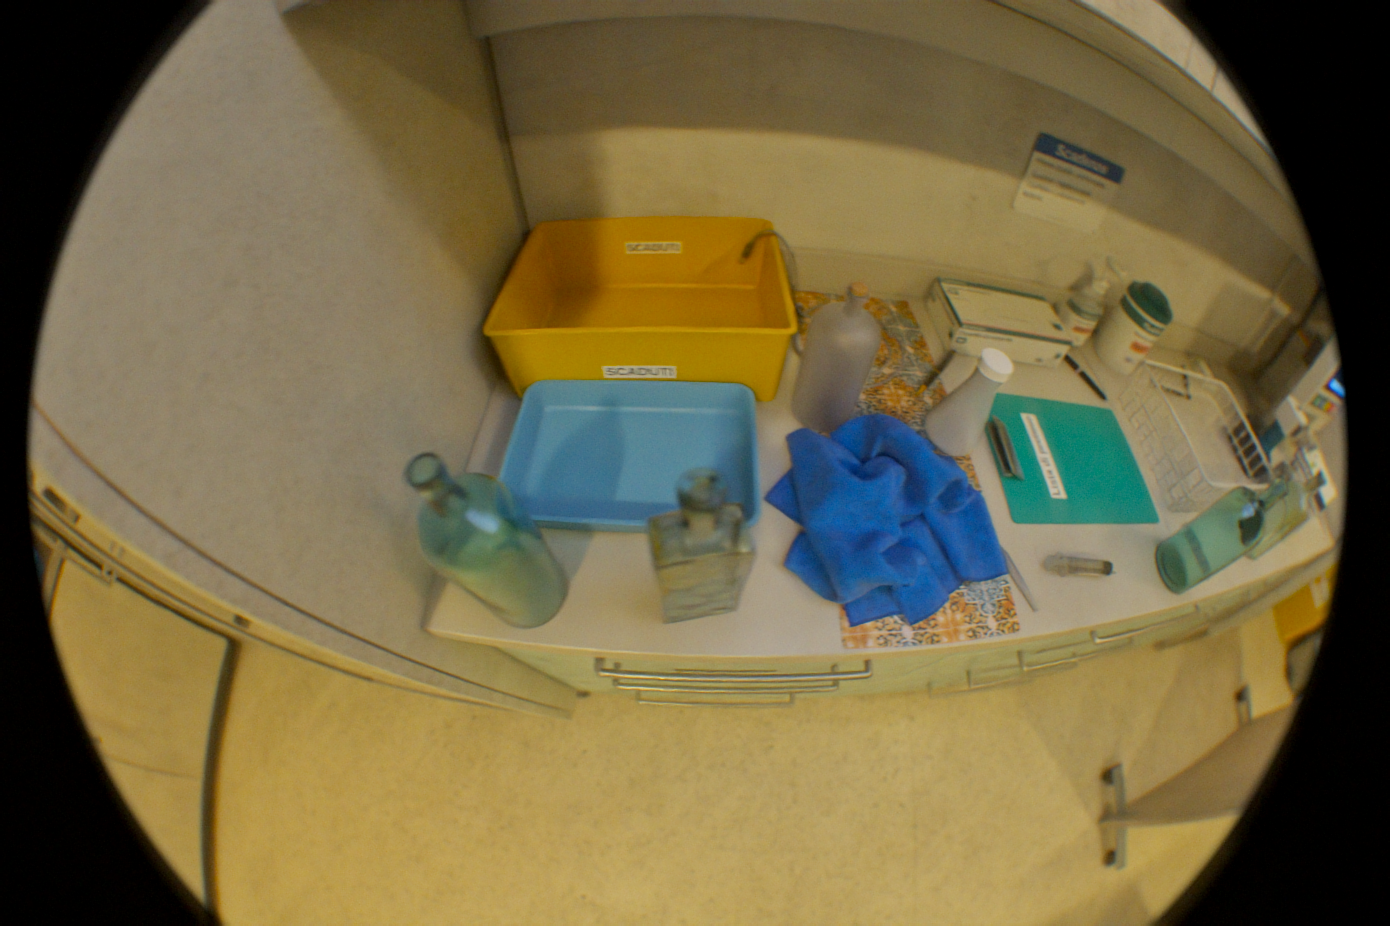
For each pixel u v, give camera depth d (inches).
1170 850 25.89
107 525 4.46
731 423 23.18
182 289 6.10
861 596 17.94
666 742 44.21
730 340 20.36
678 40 17.99
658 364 21.76
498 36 17.16
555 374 22.37
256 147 7.10
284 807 34.50
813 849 37.06
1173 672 42.05
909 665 26.35
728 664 23.94
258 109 6.62
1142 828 30.04
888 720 44.67
